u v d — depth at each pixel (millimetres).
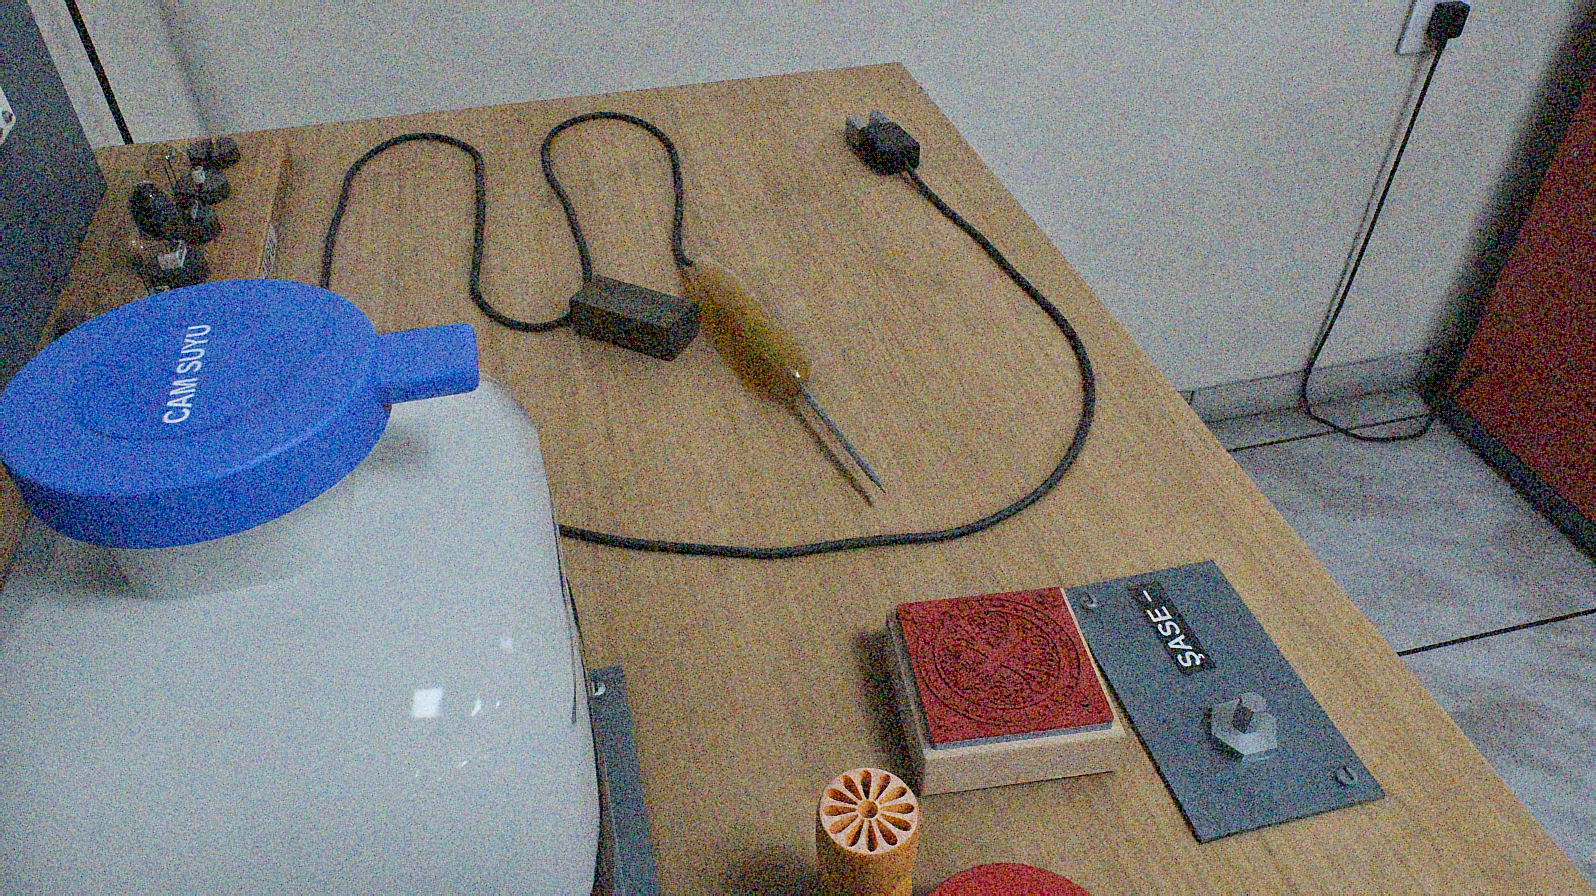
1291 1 1327
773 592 404
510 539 216
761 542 423
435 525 208
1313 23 1353
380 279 566
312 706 179
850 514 434
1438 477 1645
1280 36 1353
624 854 324
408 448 223
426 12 1105
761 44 1206
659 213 614
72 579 197
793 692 370
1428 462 1671
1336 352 1722
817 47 1223
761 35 1200
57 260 559
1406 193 1556
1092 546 420
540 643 204
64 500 170
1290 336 1677
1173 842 328
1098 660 377
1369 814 335
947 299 547
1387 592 1477
